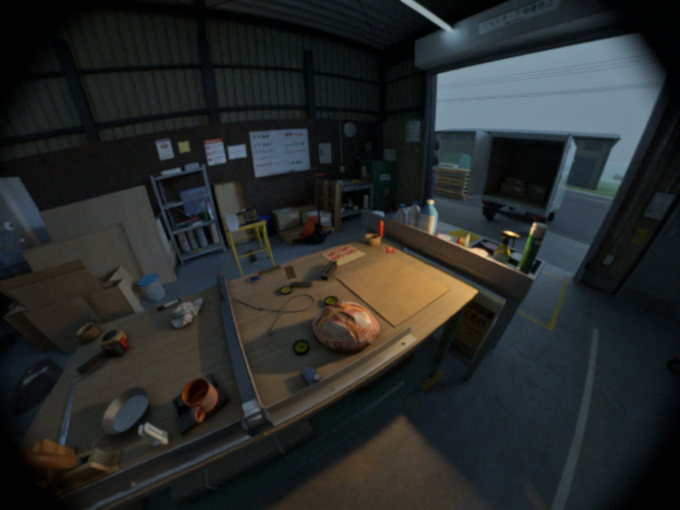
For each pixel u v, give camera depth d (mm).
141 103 2085
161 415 453
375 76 3866
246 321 828
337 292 990
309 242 3493
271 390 563
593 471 631
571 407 930
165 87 2173
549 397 1023
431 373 1315
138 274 2163
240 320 832
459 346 1315
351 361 656
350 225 4142
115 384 511
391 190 4699
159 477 320
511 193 4059
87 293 1311
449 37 2096
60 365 1239
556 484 637
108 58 1634
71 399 436
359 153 4396
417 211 1316
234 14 2049
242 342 728
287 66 2931
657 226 1298
